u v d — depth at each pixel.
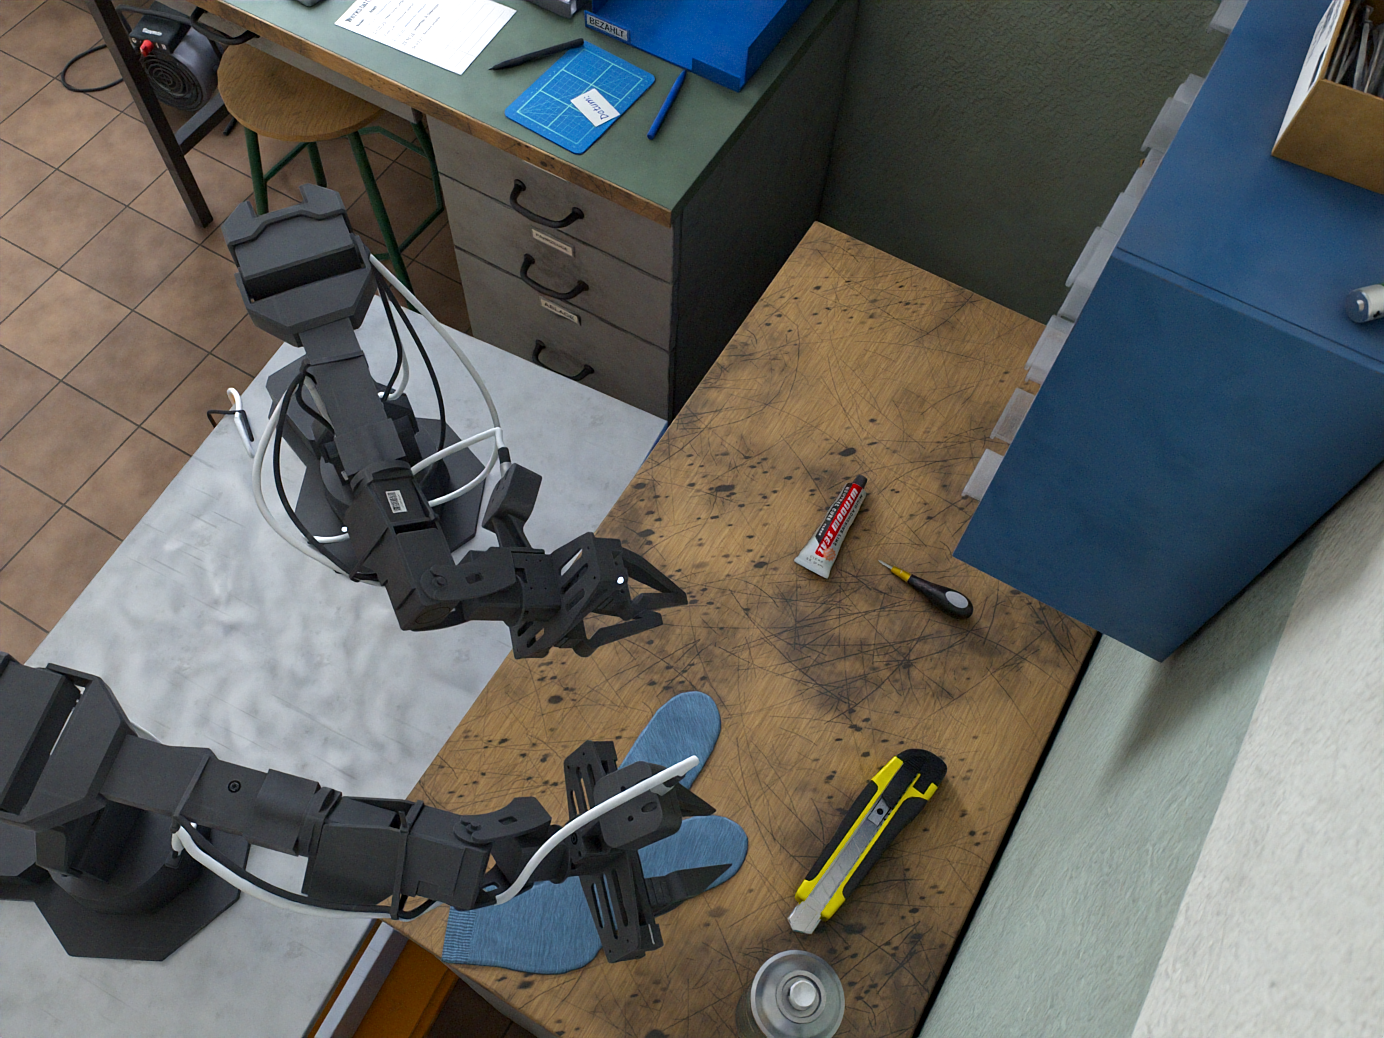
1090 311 0.556
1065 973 0.615
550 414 1.390
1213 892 0.469
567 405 1.397
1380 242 0.531
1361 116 0.519
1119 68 1.699
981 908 0.969
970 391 1.220
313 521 1.308
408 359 1.422
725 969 0.954
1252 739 0.520
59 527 2.130
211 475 1.343
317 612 1.267
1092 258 1.998
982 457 1.184
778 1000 0.785
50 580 2.081
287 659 1.242
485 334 2.117
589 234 1.702
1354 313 0.506
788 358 1.235
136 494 2.164
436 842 0.747
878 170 2.098
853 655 1.082
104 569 1.286
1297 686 0.499
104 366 2.293
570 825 0.759
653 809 0.742
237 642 1.250
